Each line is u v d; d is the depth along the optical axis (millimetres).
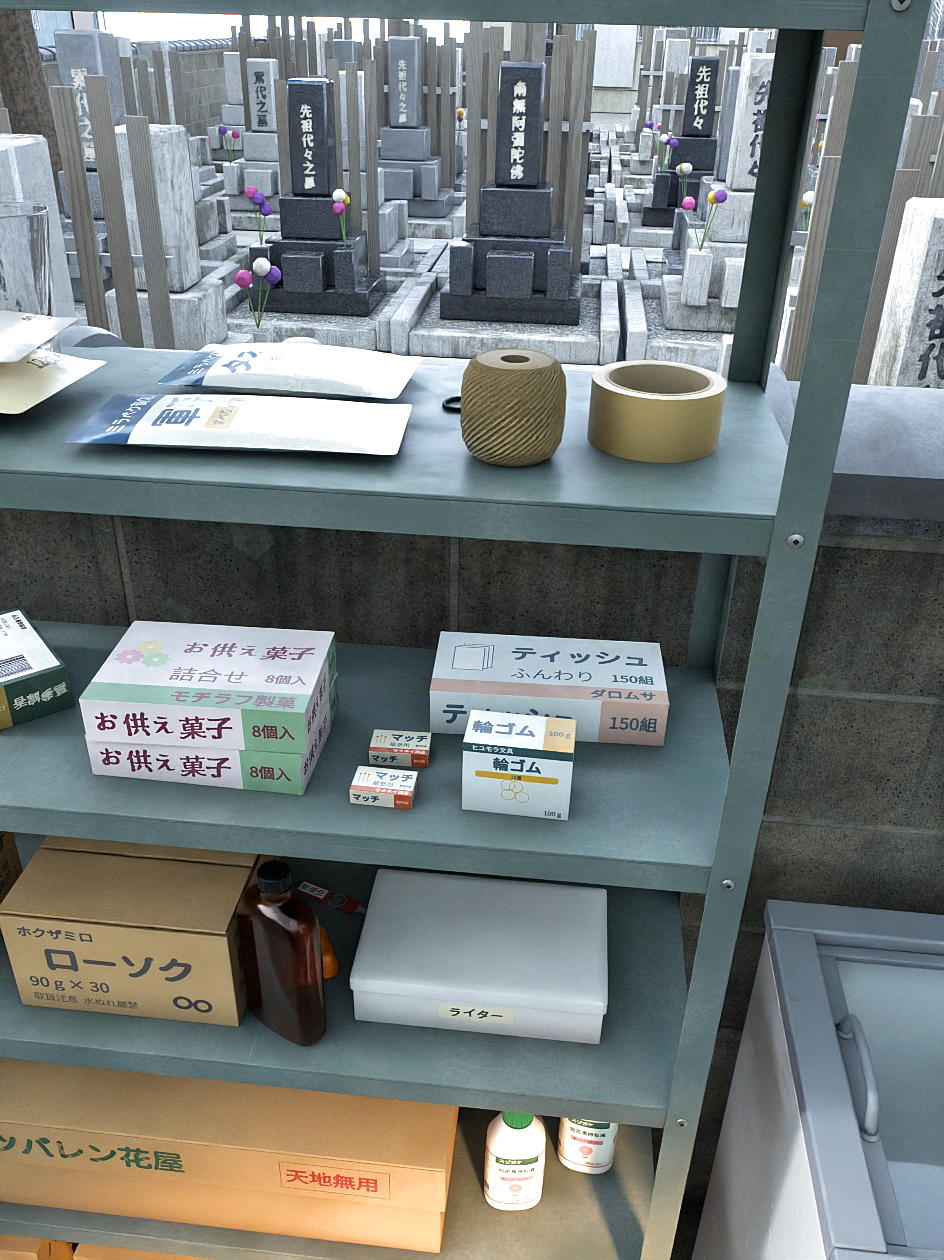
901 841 1369
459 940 1141
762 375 977
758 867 1416
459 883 1216
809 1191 994
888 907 1427
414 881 1217
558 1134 1345
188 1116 1208
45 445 806
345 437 791
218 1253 1264
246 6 601
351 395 917
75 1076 1250
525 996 1079
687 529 733
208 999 1099
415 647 1298
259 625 1305
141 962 1081
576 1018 1090
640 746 1026
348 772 981
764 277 943
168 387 936
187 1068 1092
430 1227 1227
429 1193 1183
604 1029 1124
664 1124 1057
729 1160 1380
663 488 758
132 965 1085
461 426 798
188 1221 1274
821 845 1386
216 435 788
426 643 1293
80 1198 1273
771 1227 1130
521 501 735
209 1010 1108
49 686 1037
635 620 1247
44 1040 1097
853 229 624
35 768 976
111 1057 1096
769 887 1432
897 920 1243
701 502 737
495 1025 1109
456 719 1027
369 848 913
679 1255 1711
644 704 1003
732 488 761
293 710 909
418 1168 1162
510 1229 1279
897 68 581
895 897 1417
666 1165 1086
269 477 760
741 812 849
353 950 1212
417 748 990
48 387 853
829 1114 1020
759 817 849
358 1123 1205
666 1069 1083
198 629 1025
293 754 929
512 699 1011
